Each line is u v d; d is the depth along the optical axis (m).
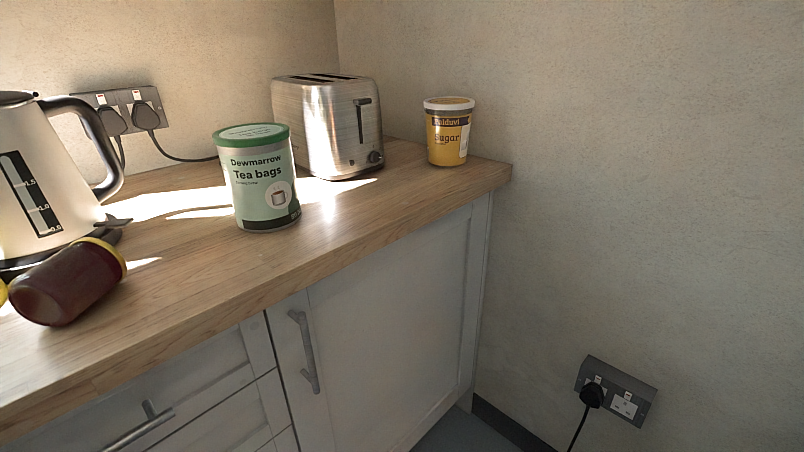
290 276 0.504
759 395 0.674
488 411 1.241
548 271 0.893
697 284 0.681
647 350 0.791
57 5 0.696
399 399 0.929
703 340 0.707
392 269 0.739
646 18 0.598
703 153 0.608
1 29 0.658
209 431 0.550
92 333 0.403
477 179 0.778
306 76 0.835
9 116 0.453
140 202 0.717
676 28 0.577
